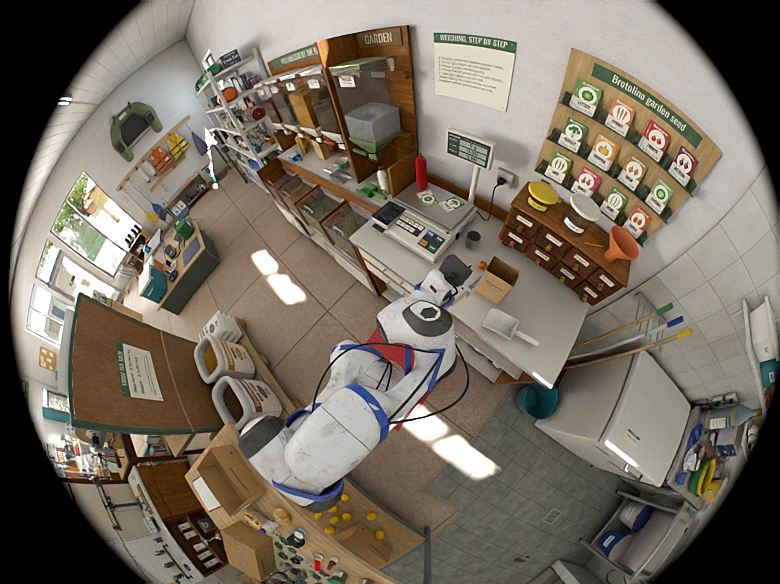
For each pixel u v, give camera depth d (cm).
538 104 50.1
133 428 40.3
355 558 48.3
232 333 165.8
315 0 41.8
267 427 27.8
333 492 24.5
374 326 183.5
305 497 23.2
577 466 108.0
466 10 31.7
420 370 46.2
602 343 105.8
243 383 125.1
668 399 53.3
